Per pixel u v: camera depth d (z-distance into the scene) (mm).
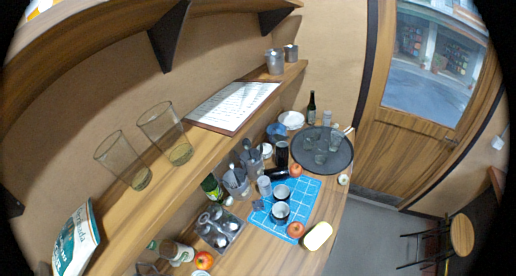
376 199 1049
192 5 207
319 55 641
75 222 110
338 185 533
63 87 118
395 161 737
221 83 509
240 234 471
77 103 154
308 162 659
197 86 426
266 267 361
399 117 570
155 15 174
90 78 167
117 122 248
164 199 201
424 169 577
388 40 396
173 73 344
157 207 190
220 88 512
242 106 369
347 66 590
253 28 563
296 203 523
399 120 578
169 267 371
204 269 343
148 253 345
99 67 178
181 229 483
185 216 494
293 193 559
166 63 300
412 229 674
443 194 452
